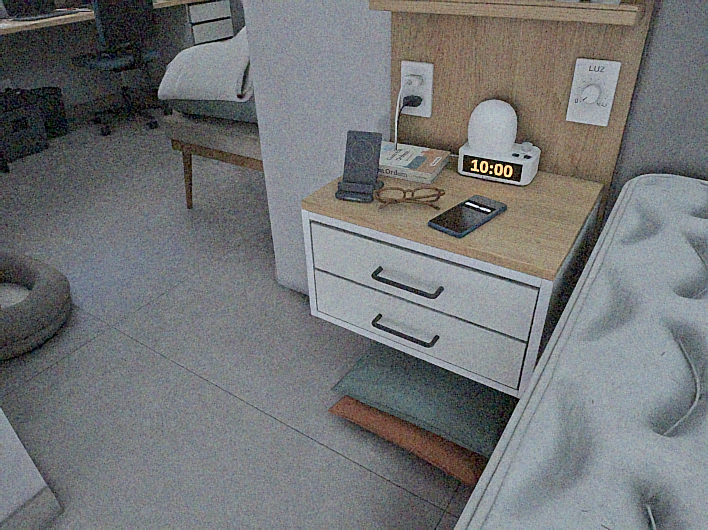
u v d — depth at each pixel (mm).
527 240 865
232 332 1645
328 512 1118
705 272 667
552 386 500
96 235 2223
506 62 1044
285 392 1421
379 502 1134
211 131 2027
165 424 1337
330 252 1047
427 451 1169
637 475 412
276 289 1837
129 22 3111
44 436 1311
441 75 1135
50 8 3125
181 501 1149
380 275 999
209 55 1930
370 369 1199
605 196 1059
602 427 448
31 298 1570
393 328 1048
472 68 1089
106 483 1191
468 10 928
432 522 1090
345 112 1349
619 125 980
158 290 1855
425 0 964
